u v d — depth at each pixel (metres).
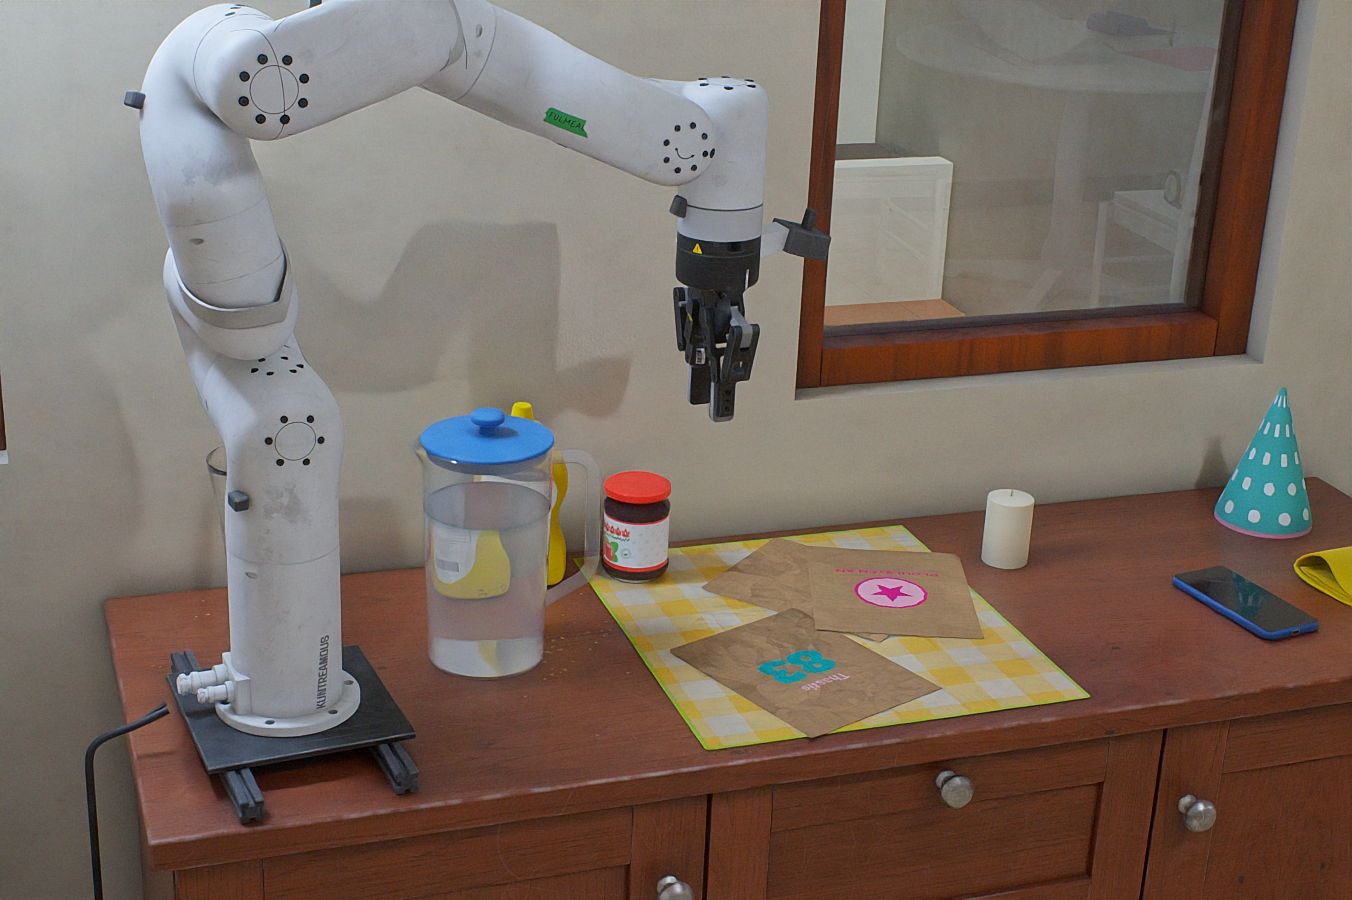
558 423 2.123
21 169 1.855
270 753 1.696
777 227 1.813
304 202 1.951
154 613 1.995
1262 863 2.058
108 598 2.030
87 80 1.846
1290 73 2.297
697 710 1.849
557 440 2.129
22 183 1.860
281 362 1.672
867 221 5.911
